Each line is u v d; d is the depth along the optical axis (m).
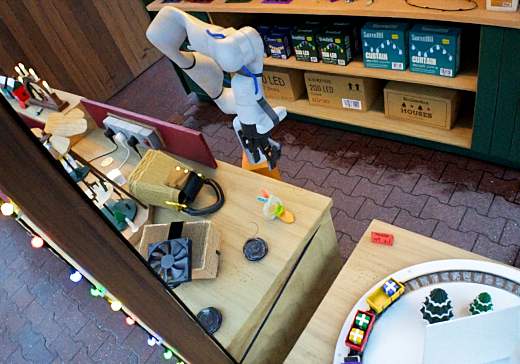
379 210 2.179
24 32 3.279
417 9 1.778
